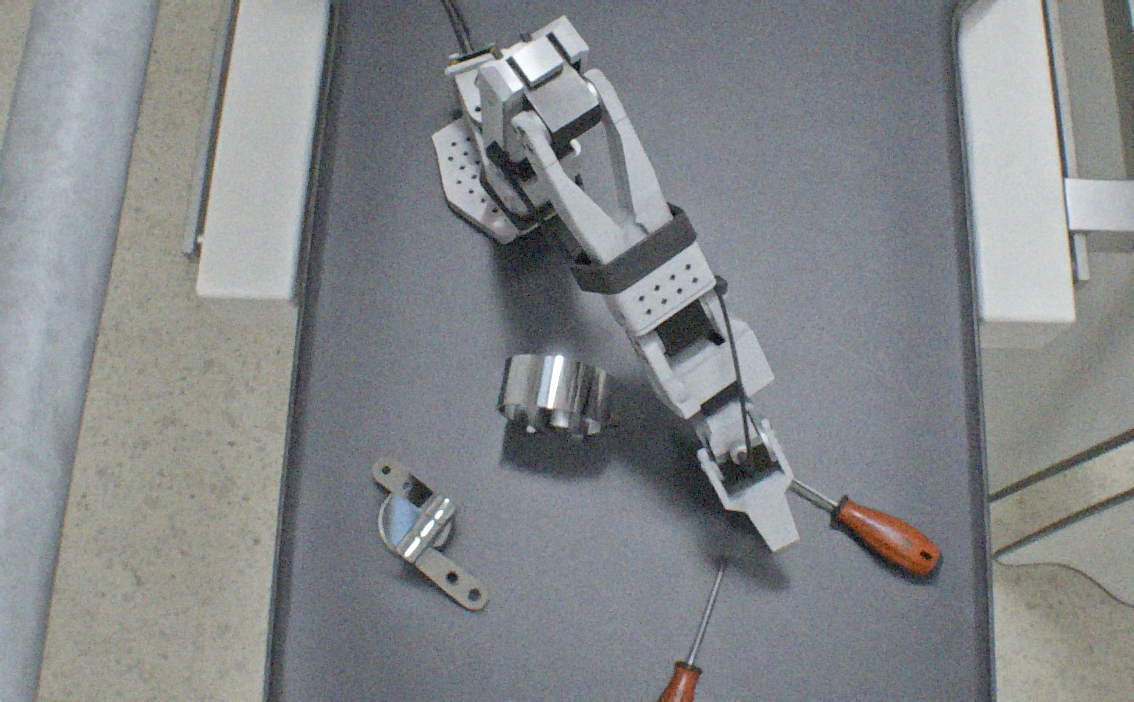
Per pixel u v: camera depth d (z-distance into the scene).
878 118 0.911
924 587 0.795
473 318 0.852
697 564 0.798
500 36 0.928
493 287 0.860
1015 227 0.946
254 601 1.621
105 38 0.477
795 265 0.870
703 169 0.894
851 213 0.885
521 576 0.793
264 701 0.765
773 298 0.862
